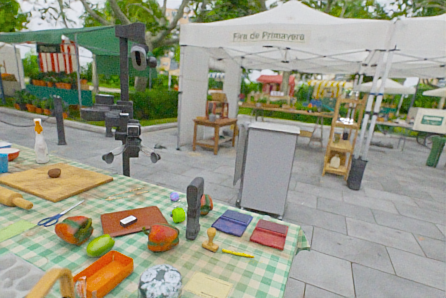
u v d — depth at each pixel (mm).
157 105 7218
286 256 674
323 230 2190
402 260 1857
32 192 871
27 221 715
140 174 3126
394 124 6587
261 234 767
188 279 559
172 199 924
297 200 2788
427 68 5062
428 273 1737
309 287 1505
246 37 3510
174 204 913
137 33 1009
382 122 6694
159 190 1022
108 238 611
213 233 649
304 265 1704
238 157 2326
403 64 5209
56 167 1120
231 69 6134
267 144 2106
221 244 701
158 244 617
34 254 588
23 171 1038
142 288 427
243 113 12285
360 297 1462
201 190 697
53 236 661
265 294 537
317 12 3864
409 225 2430
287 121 10671
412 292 1542
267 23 3364
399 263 1818
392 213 2674
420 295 1523
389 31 2841
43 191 877
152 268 470
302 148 5725
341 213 2560
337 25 3037
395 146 7380
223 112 4860
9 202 768
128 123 912
